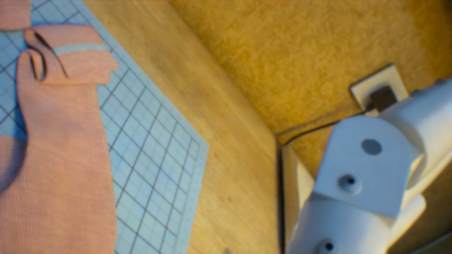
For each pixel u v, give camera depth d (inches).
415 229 29.60
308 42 21.60
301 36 21.46
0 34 9.24
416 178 1.99
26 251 6.45
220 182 16.11
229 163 17.71
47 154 8.33
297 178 22.38
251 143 21.24
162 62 16.92
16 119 8.61
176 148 14.27
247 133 21.46
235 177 17.53
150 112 13.95
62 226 8.01
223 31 21.97
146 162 12.32
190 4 21.26
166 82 16.35
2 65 8.90
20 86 9.01
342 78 22.60
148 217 11.09
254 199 18.10
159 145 13.42
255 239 16.24
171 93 16.25
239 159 18.86
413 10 19.32
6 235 6.19
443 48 20.22
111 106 12.16
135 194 11.11
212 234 13.68
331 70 22.40
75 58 10.55
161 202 11.96
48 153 8.39
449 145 2.00
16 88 9.03
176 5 21.40
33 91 9.34
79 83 10.78
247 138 21.10
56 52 9.86
